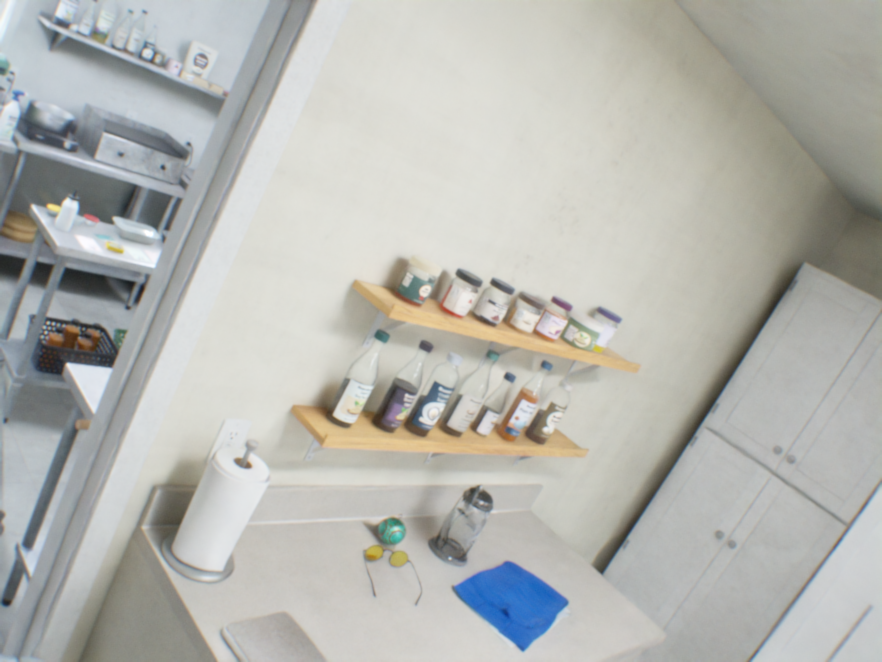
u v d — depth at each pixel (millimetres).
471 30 1477
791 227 2883
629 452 2989
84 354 3265
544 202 1883
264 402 1638
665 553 3106
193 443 1571
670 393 2947
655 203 2198
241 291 1454
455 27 1450
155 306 1408
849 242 3225
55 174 4704
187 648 1403
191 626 1403
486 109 1608
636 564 3181
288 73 1268
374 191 1533
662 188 2181
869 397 2694
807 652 2551
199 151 5240
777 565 2812
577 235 2038
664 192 2198
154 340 1403
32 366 3217
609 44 1740
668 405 2994
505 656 1774
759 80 2079
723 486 2994
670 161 2137
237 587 1547
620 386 2647
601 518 3159
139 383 1418
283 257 1476
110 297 4903
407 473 2108
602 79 1786
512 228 1857
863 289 3161
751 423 2960
